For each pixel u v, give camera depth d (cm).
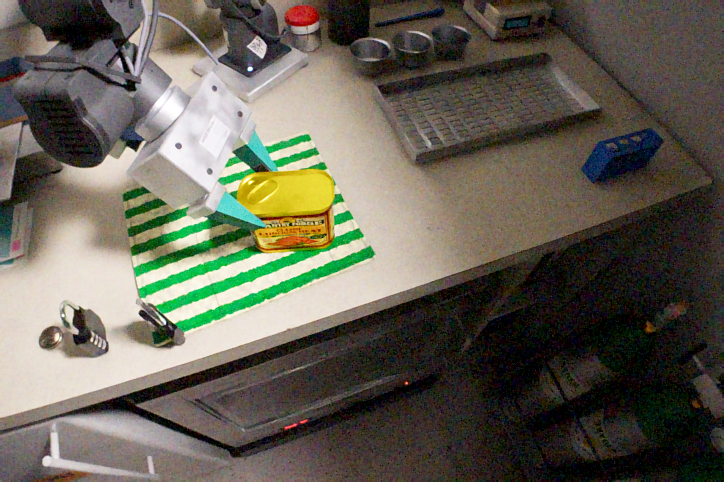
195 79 67.7
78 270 48.0
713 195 60.5
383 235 51.5
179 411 66.3
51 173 56.2
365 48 69.5
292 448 119.3
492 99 65.8
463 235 51.7
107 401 56.9
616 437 73.5
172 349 43.2
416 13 80.0
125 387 42.4
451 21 78.7
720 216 60.2
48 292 46.3
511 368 133.1
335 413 115.1
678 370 75.8
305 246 48.5
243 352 45.5
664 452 83.7
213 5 57.9
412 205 54.1
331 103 64.7
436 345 91.1
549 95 66.9
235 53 64.0
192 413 69.6
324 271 48.1
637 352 67.8
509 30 73.6
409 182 56.2
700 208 63.4
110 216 52.3
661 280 75.2
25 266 48.0
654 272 76.4
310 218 43.8
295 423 106.9
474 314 80.5
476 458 118.4
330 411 110.1
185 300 45.8
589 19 73.2
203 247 49.5
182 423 72.6
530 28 74.8
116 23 27.5
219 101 38.4
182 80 67.6
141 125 34.8
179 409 65.4
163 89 33.6
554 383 90.1
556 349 116.5
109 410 56.2
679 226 68.3
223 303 45.7
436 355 99.0
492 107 64.9
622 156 56.0
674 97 62.1
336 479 115.0
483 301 75.3
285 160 57.4
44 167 54.2
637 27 64.3
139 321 44.8
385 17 78.9
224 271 47.8
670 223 70.0
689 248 67.4
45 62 26.7
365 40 68.5
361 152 59.1
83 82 26.2
